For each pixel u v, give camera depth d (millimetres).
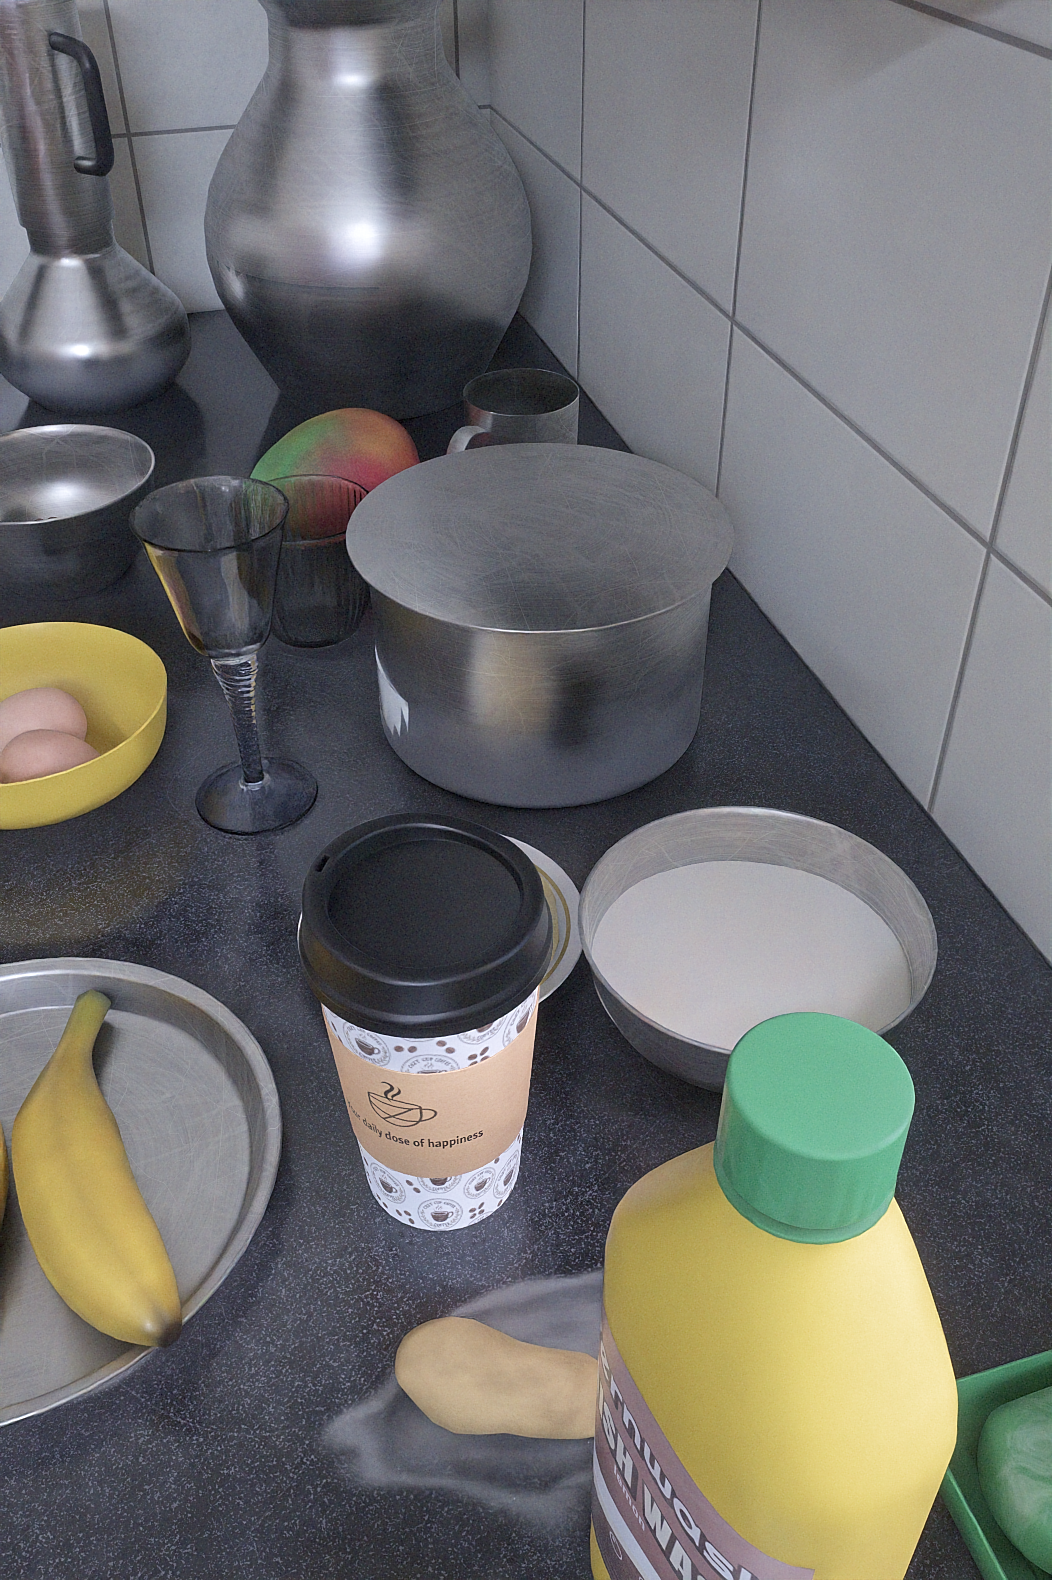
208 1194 555
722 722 803
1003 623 639
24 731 744
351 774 767
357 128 983
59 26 990
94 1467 472
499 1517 458
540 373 978
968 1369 497
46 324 1083
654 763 747
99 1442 479
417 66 994
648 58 914
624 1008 560
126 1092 596
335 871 480
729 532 729
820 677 835
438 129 1003
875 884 630
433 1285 524
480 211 1022
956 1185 557
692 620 713
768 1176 263
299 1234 542
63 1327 511
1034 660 621
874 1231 280
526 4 1134
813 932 625
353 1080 491
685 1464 314
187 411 1145
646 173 953
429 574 693
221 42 1195
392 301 1016
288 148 993
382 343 1041
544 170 1168
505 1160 531
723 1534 309
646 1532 358
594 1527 418
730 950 616
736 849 659
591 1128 580
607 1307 342
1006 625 637
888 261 677
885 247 677
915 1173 562
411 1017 446
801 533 824
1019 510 611
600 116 1018
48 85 1004
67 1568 447
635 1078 601
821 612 818
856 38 668
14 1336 508
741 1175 269
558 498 753
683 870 658
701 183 869
